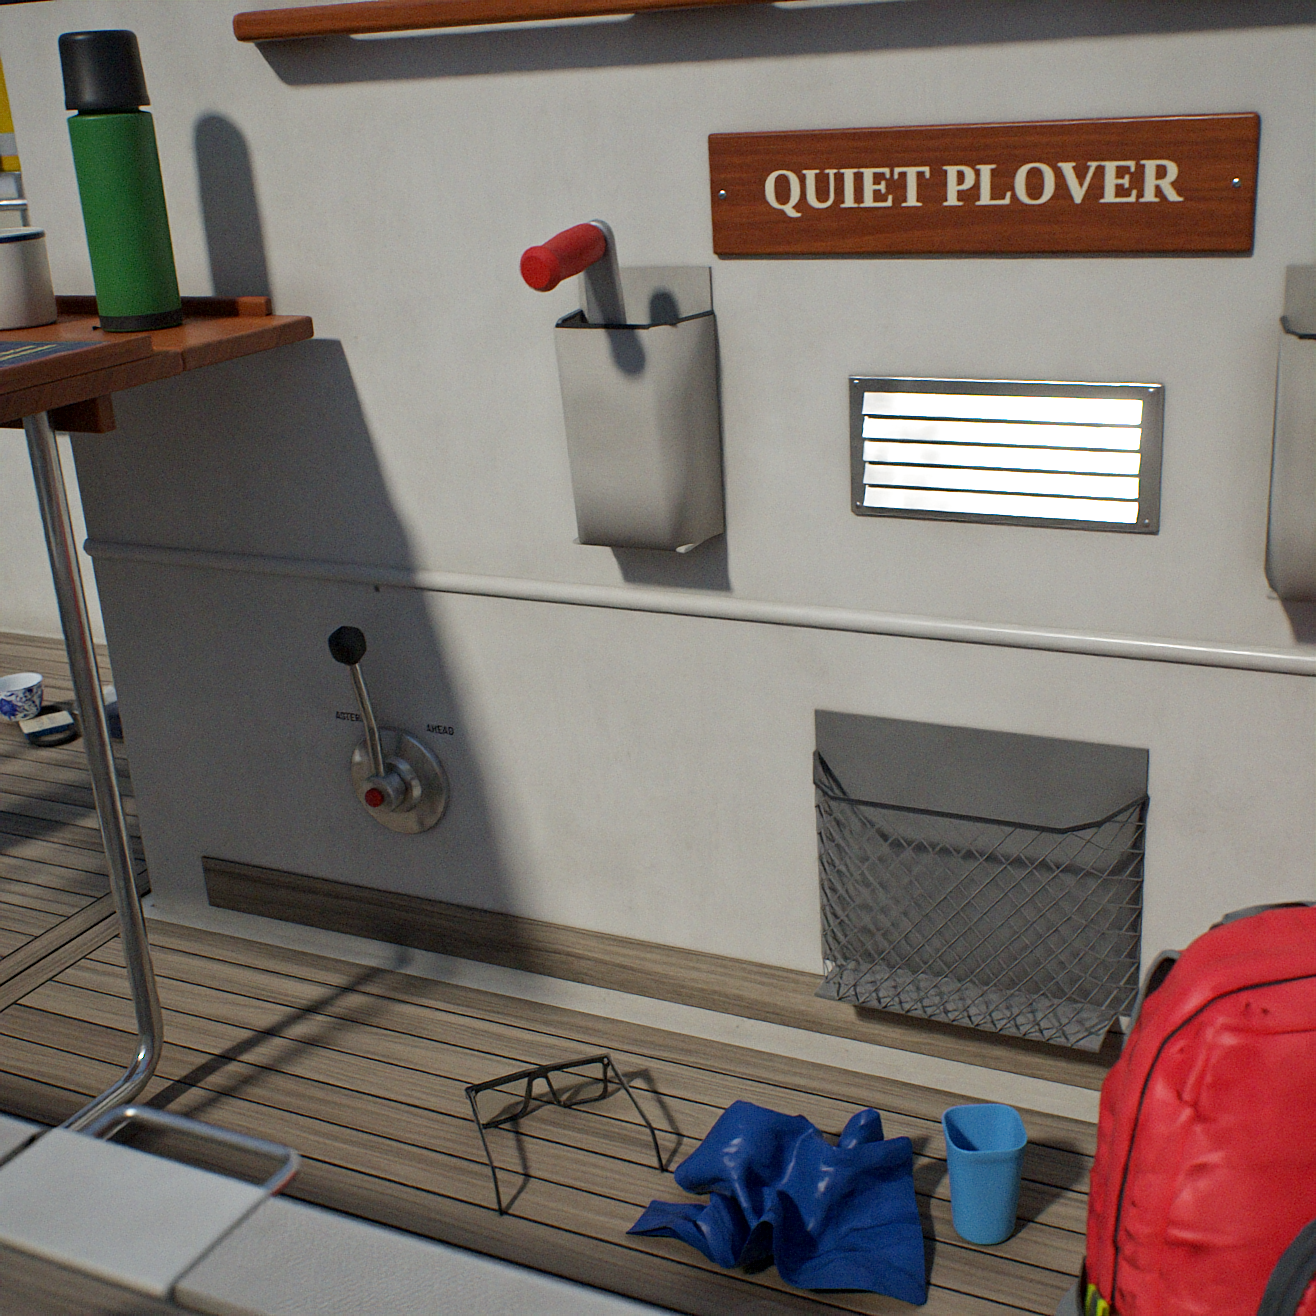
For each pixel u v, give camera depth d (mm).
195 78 1622
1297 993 1012
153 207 1548
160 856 2015
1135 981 1492
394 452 1664
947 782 1510
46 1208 811
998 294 1348
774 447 1480
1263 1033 1006
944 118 1321
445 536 1671
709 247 1445
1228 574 1341
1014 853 1504
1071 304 1325
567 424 1476
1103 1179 1090
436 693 1743
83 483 1867
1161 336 1303
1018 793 1482
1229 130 1226
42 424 1426
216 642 1858
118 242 1541
